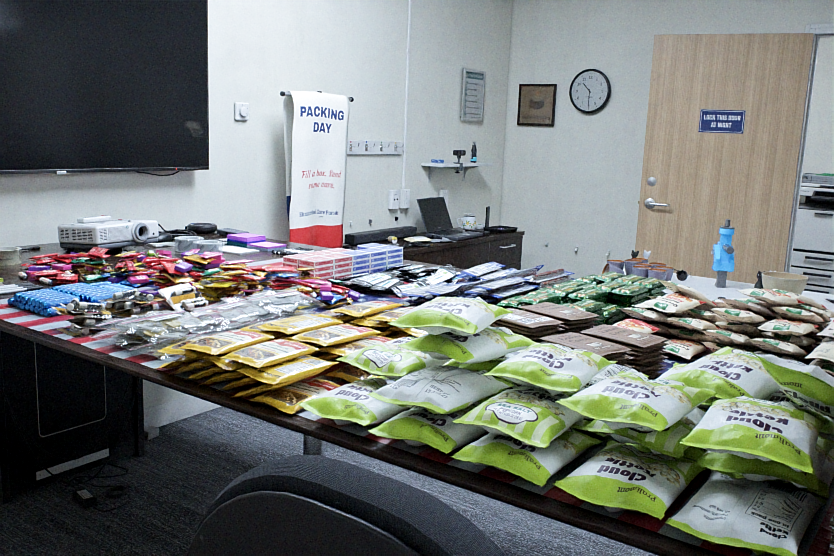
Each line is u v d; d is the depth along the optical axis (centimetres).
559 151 573.5
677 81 496.9
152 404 370.1
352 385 139.7
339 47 438.6
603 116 551.1
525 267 601.6
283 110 397.2
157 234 306.6
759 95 479.5
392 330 183.2
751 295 184.8
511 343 138.2
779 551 92.2
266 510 65.1
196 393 148.6
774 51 472.7
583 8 549.7
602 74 542.3
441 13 511.0
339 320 188.5
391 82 479.6
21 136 295.6
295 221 402.0
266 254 307.7
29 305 203.4
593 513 106.9
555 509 107.6
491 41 563.9
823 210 680.0
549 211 584.1
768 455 94.0
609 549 278.5
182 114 351.9
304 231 406.4
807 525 99.8
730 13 494.9
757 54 476.6
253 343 157.0
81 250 300.2
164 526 282.2
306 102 397.4
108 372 323.6
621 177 549.0
